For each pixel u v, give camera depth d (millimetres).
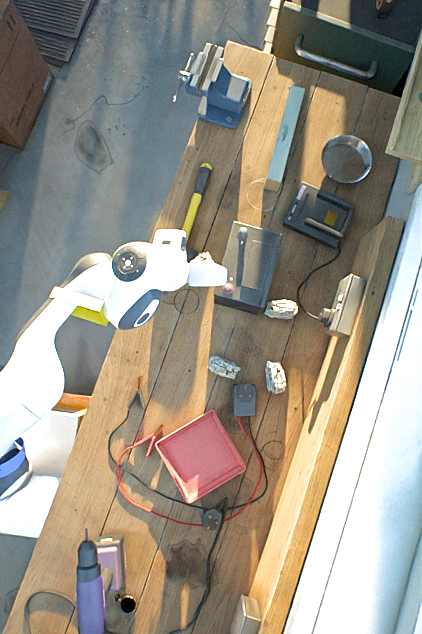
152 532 1103
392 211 1169
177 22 2309
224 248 1210
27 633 1065
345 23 1280
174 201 1227
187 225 1184
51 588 1080
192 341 1173
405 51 1275
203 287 1194
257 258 1041
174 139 2213
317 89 1281
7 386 706
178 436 1128
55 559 1090
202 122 1262
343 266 1207
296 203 1198
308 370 1165
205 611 1077
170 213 1222
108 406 1146
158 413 1145
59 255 2121
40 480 1294
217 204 1227
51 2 2292
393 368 819
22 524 1275
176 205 1225
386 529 778
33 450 1306
